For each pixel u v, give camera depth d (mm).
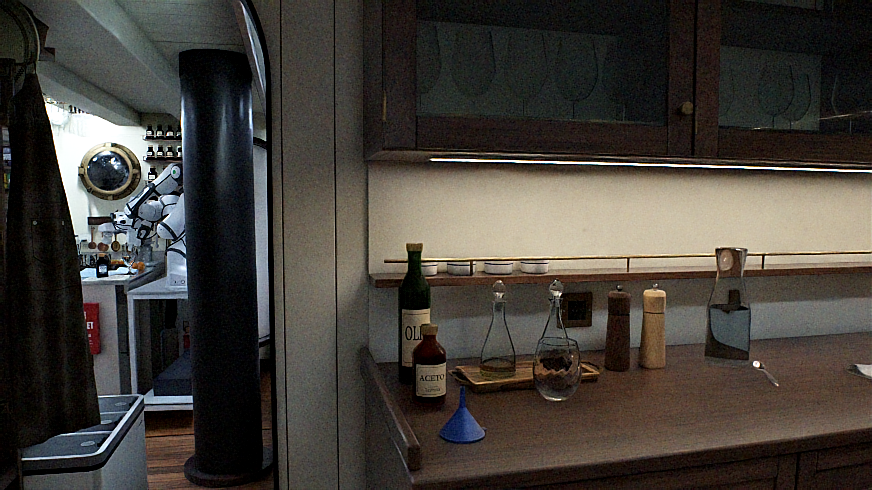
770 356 1383
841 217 1595
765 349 1450
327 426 1327
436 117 1033
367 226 1312
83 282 3277
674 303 1494
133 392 3307
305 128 1266
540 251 1399
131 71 2449
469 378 1144
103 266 3436
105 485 1765
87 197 4184
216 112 2590
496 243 1373
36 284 1633
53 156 1671
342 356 1322
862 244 1620
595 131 1103
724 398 1084
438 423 964
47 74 2565
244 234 2704
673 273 1370
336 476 1340
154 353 4032
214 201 2617
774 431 922
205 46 2518
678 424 956
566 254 1415
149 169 4264
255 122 4406
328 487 1338
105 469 1770
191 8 2023
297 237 1280
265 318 4634
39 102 1641
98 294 3311
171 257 3406
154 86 2774
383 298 1323
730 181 1504
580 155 1122
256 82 2659
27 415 1600
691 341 1514
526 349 1411
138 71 2450
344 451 1340
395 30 1004
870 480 960
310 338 1303
